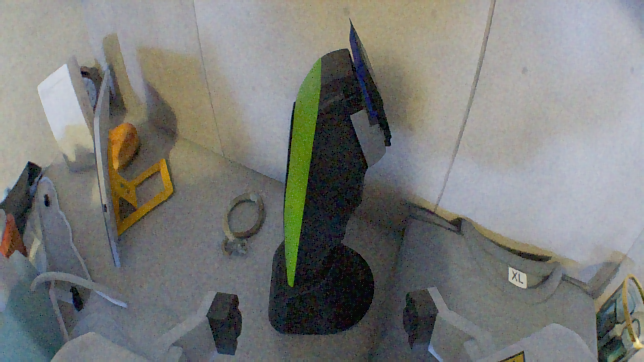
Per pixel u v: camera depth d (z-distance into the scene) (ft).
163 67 1.017
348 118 0.372
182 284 0.764
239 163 1.142
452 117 0.616
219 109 0.996
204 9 0.741
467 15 0.465
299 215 0.487
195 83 0.976
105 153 0.676
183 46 0.884
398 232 0.944
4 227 0.249
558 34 0.364
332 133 0.379
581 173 0.477
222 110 0.991
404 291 0.577
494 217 0.712
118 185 0.868
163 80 1.073
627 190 0.378
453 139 0.648
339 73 0.361
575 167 0.483
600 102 0.358
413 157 0.738
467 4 0.452
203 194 1.031
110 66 1.304
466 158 0.658
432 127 0.659
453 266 0.630
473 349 0.229
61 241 0.750
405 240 0.677
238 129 1.012
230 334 0.301
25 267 0.247
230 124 1.017
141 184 1.050
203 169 1.129
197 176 1.098
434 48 0.544
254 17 0.694
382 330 0.516
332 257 0.663
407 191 0.817
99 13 1.032
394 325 0.519
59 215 0.848
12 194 0.437
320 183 0.437
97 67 1.454
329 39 0.647
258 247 0.887
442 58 0.548
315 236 0.529
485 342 0.233
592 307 0.460
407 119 0.681
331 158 0.406
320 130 0.375
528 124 0.515
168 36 0.887
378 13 0.556
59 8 0.857
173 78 1.027
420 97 0.629
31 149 0.884
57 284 0.603
